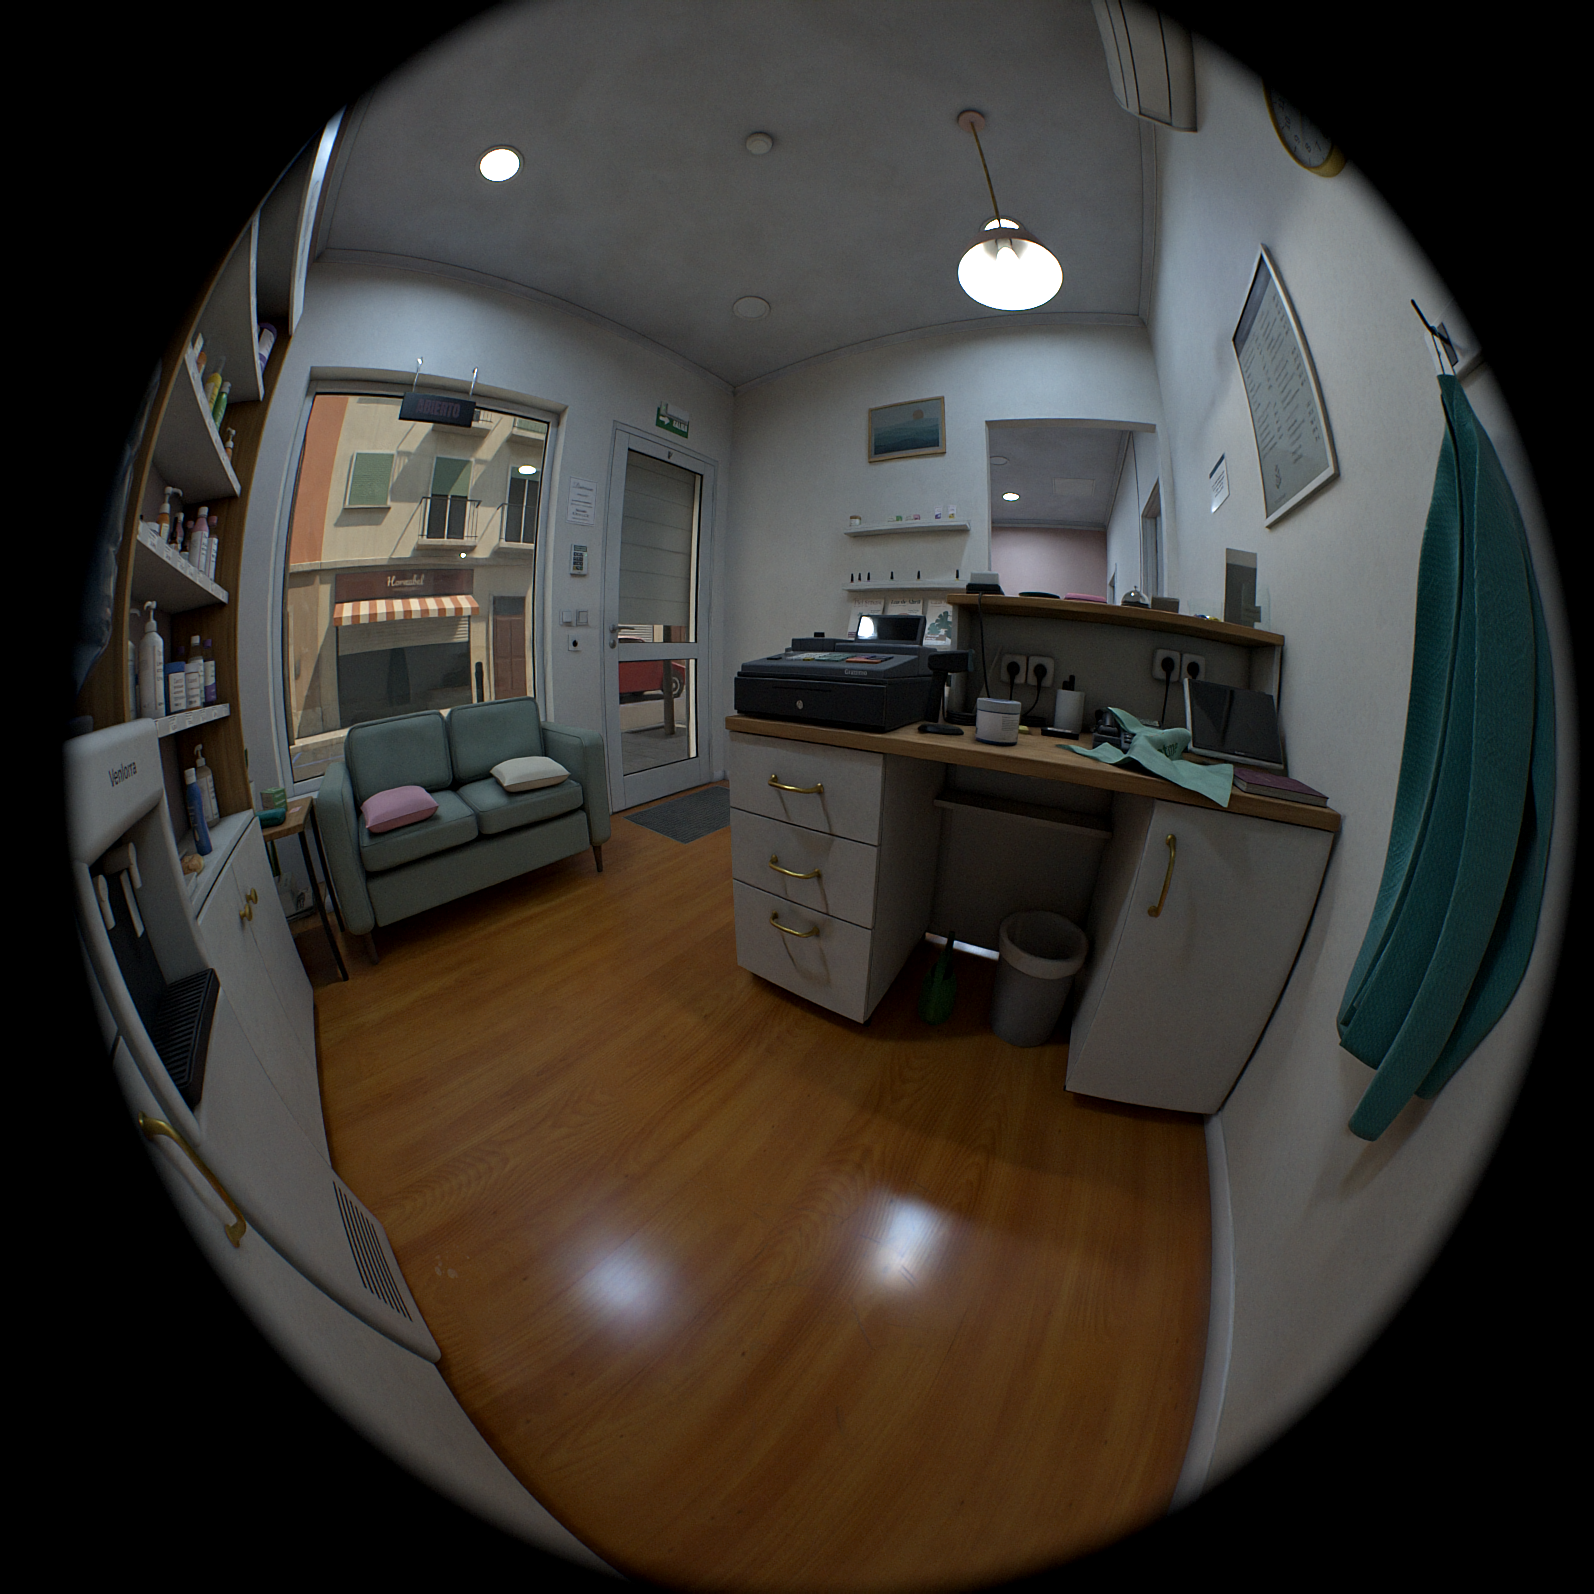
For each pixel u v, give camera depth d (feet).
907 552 7.768
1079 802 3.806
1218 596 3.591
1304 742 1.827
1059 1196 1.829
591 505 6.744
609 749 8.119
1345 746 1.313
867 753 2.952
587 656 7.365
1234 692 2.319
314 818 2.903
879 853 3.081
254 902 1.162
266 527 1.870
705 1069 3.025
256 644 2.150
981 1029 3.475
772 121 1.931
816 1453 0.511
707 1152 2.309
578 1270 1.289
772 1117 2.651
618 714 8.203
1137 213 2.100
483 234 2.340
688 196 3.076
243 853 1.197
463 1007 2.993
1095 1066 2.348
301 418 1.841
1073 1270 1.306
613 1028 3.284
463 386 4.038
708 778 10.743
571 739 5.557
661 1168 2.125
